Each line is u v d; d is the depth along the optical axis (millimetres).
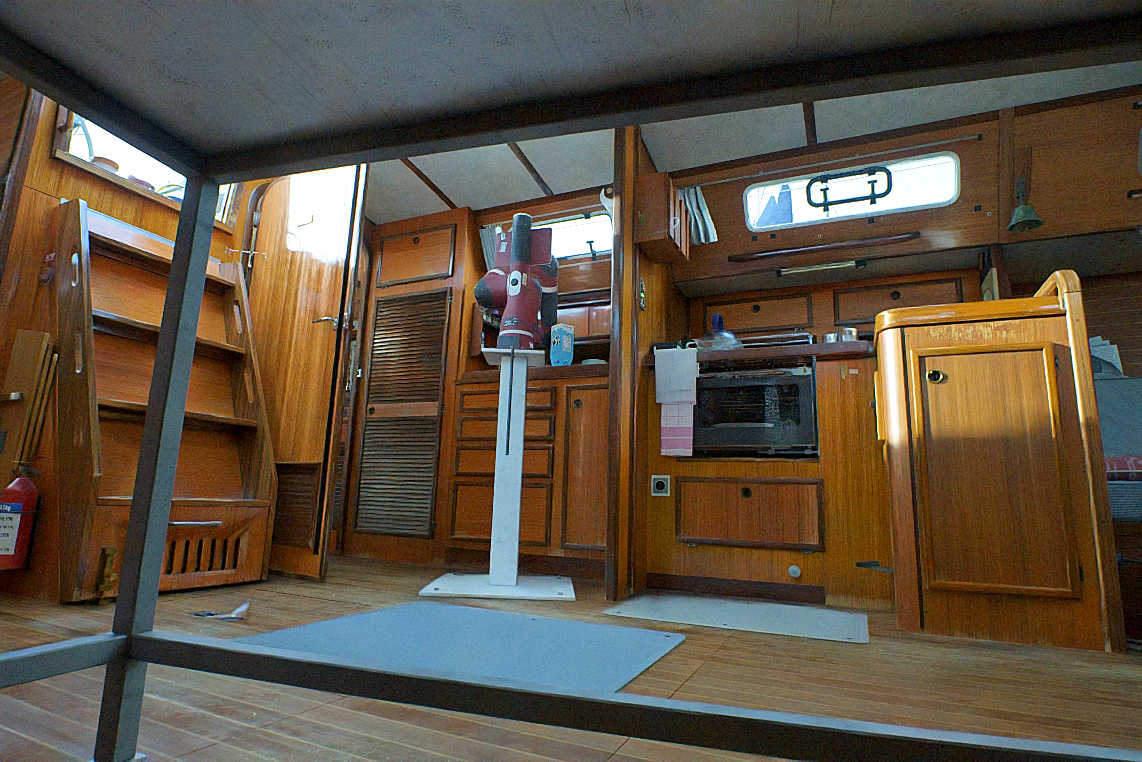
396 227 3475
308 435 2330
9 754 729
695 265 2969
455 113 550
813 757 377
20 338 1893
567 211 3111
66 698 931
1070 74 2128
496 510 2301
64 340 1875
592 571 2631
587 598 2110
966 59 433
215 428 2240
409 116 557
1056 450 1604
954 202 2474
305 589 2068
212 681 1052
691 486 2403
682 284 3080
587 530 2609
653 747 844
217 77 510
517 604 1943
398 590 2130
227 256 2678
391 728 878
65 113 2108
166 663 527
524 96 524
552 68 488
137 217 2335
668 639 1503
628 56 471
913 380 1781
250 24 450
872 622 1823
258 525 2147
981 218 2457
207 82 516
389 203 3332
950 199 2476
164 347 598
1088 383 1606
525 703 434
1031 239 2414
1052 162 2306
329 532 2184
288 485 2351
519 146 2790
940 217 2511
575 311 3358
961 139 2371
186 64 494
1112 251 2492
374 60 485
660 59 473
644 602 2044
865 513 2139
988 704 1067
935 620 1663
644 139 2670
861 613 1951
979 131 2361
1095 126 2220
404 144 563
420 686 458
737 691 1111
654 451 2507
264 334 2609
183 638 539
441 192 3180
